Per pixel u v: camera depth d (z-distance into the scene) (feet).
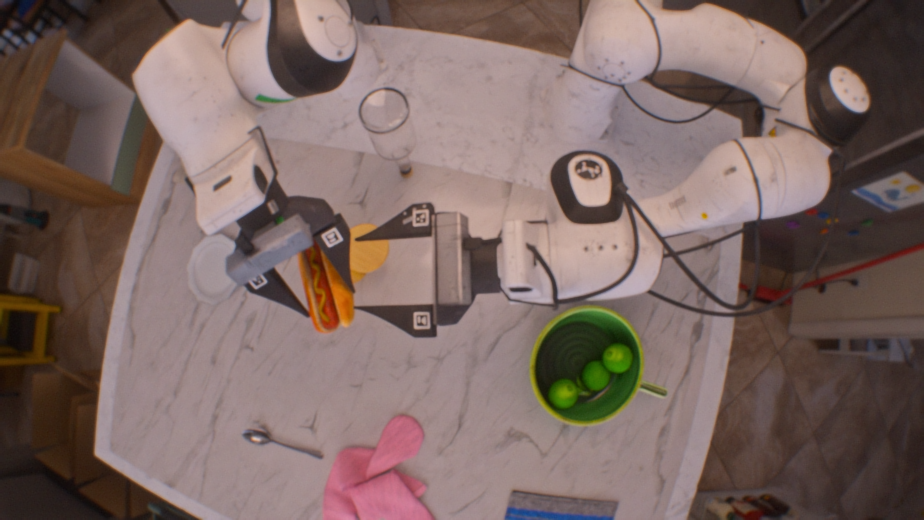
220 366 2.387
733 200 1.312
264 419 2.336
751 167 1.231
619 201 1.293
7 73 3.181
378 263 2.159
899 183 2.104
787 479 4.949
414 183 2.578
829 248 3.902
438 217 1.262
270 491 2.255
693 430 2.323
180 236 2.530
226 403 2.347
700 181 1.453
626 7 1.386
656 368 2.391
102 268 5.532
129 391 2.340
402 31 2.786
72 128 6.037
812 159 1.185
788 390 5.206
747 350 5.328
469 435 2.334
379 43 2.768
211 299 2.417
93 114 5.124
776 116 1.409
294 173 2.595
